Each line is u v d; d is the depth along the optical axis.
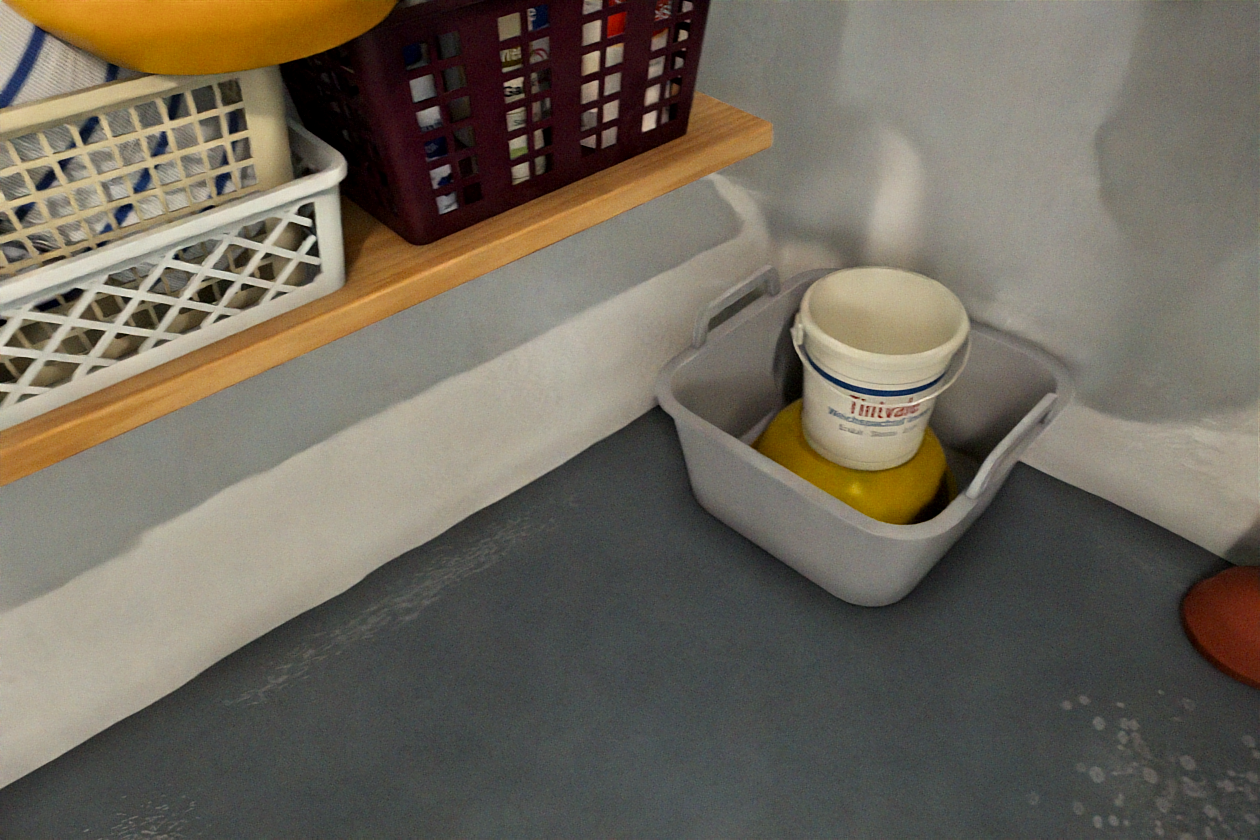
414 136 0.585
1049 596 0.981
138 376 0.542
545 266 0.968
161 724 0.892
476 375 0.982
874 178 1.083
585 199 0.688
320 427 0.880
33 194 0.467
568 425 1.127
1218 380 0.922
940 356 0.872
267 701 0.907
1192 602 0.950
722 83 1.008
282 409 0.842
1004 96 0.929
